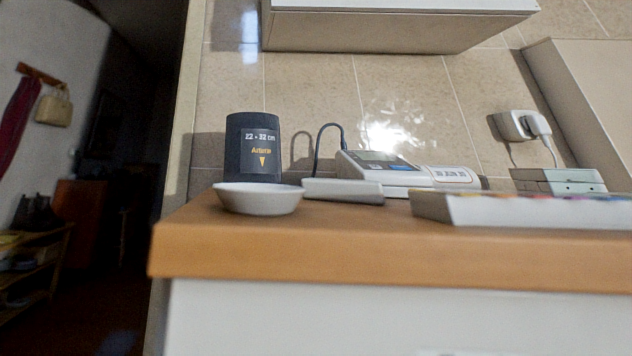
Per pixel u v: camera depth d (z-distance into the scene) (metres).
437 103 0.598
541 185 0.403
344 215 0.210
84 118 2.321
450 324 0.147
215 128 0.578
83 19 2.274
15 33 1.594
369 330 0.146
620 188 0.478
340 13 0.495
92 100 2.440
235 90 0.616
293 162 0.546
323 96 0.608
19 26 1.622
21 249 1.547
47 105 1.765
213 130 0.576
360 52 0.655
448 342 0.144
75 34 2.170
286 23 0.534
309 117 0.586
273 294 0.153
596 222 0.185
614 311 0.148
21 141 1.655
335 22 0.525
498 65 0.638
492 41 0.667
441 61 0.644
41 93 1.813
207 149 0.559
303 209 0.235
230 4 0.726
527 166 0.538
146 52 3.352
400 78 0.625
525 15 0.486
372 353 0.142
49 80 1.865
